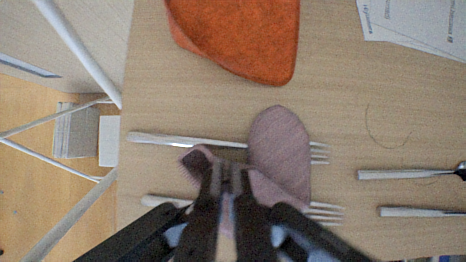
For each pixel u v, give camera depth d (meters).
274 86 0.182
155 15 0.184
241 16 0.175
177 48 0.183
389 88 0.183
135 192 0.178
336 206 0.172
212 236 0.066
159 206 0.082
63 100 1.033
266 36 0.180
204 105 0.181
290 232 0.074
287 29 0.181
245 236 0.063
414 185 0.179
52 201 1.011
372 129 0.181
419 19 0.184
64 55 0.541
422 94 0.183
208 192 0.100
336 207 0.172
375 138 0.181
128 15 0.368
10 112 1.029
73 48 0.202
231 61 0.177
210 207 0.083
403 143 0.181
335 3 0.186
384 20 0.183
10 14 0.333
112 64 0.629
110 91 0.278
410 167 0.180
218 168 0.116
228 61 0.177
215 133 0.180
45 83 0.829
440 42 0.183
